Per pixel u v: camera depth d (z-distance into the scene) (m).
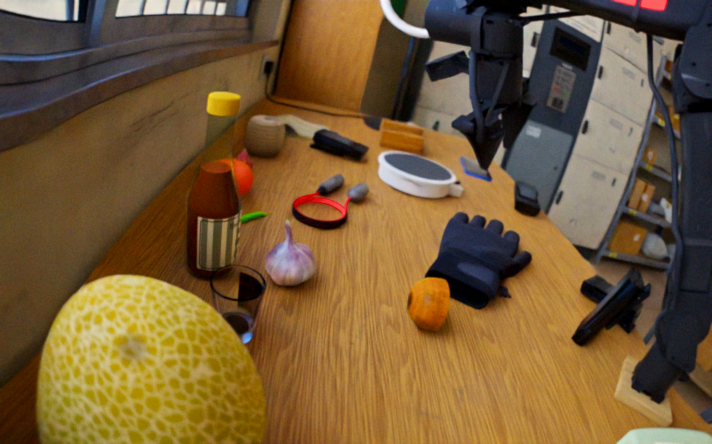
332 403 0.295
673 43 2.278
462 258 0.508
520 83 0.423
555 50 1.986
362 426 0.279
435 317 0.379
